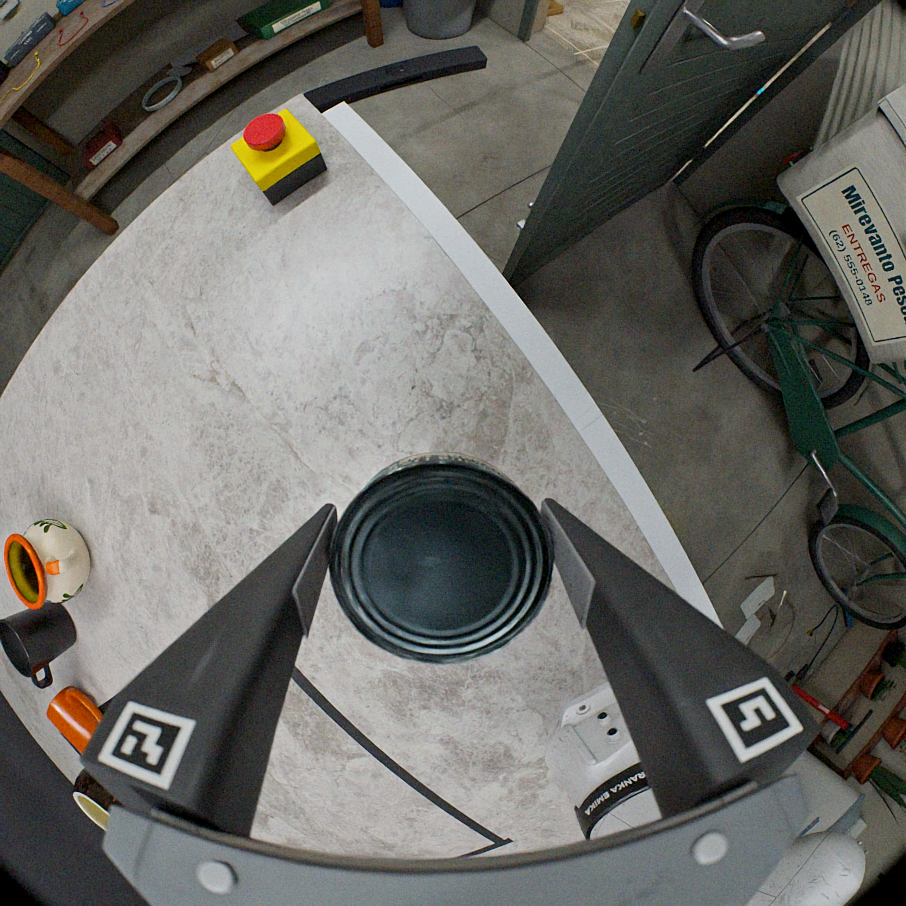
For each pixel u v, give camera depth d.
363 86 1.159
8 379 1.186
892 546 0.767
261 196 0.371
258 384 0.375
